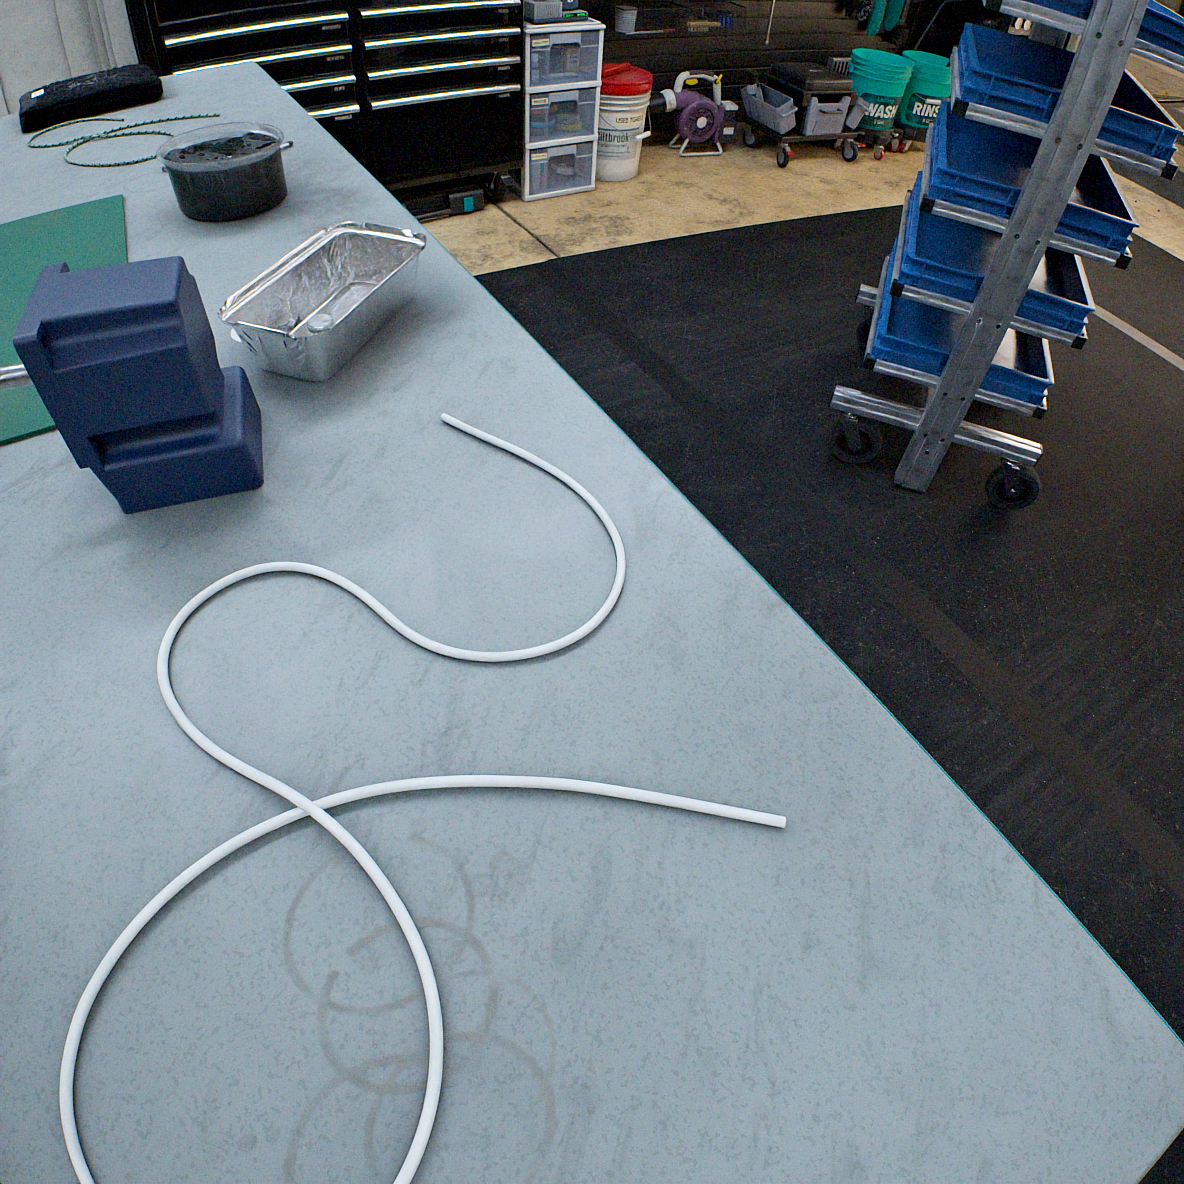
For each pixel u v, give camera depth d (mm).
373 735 313
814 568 1595
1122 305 2619
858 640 1473
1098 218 1254
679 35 3010
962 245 1658
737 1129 226
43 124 815
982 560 1647
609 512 412
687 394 1987
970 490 1806
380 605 353
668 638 357
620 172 2934
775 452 1849
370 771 302
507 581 374
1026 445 1635
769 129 3182
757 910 276
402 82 2193
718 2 2965
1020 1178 216
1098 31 1005
